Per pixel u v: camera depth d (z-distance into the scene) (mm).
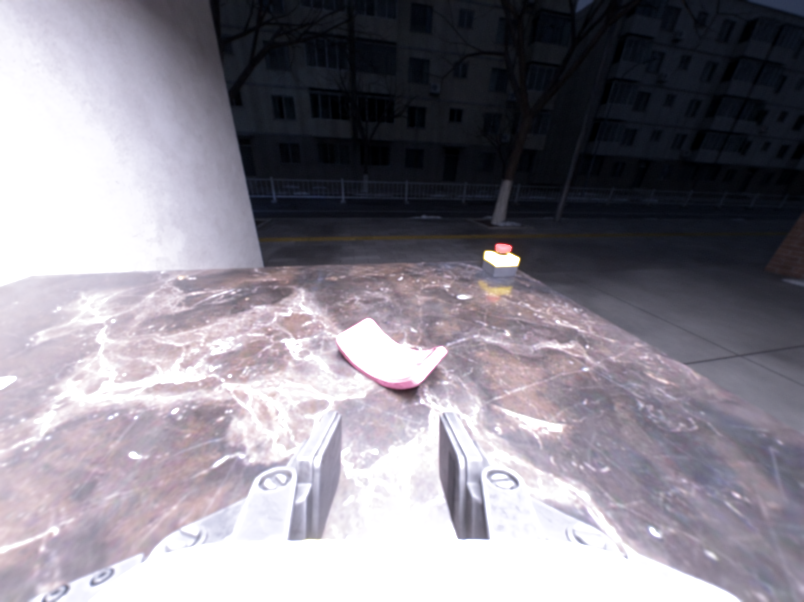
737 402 313
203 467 228
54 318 440
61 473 218
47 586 158
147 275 629
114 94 992
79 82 856
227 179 1936
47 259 742
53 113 773
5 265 647
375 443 254
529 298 573
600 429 275
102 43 947
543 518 67
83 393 296
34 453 232
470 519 77
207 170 1657
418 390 318
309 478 80
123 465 226
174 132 1346
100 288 555
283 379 328
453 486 88
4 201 650
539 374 351
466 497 81
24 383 306
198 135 1571
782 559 179
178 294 540
